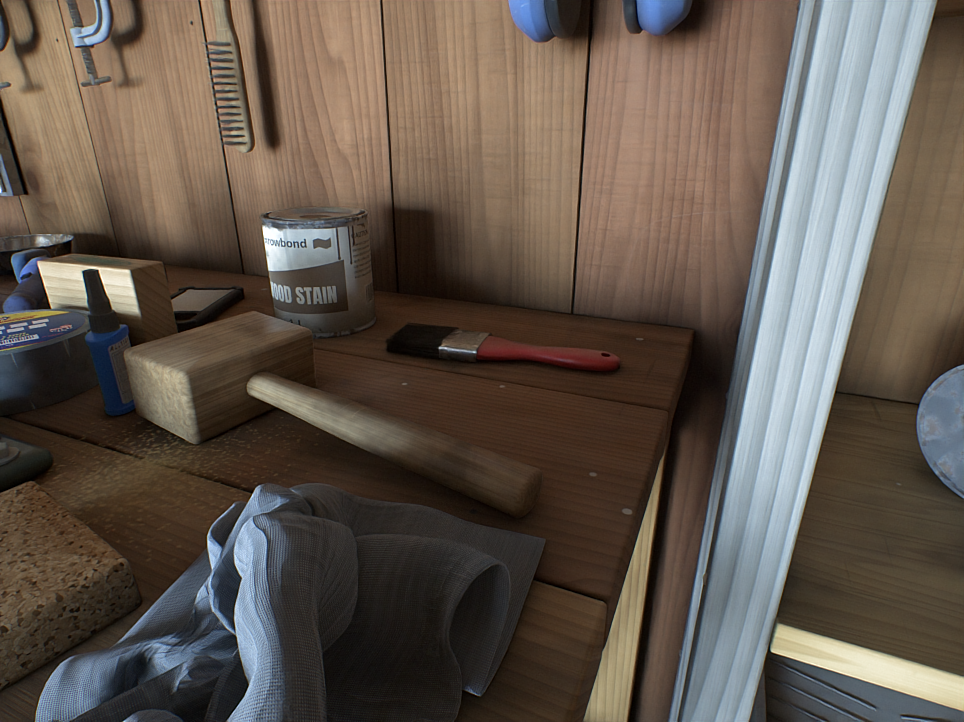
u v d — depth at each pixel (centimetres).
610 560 29.7
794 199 25.0
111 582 25.3
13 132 99.1
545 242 67.6
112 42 83.2
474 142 66.8
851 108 23.1
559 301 69.6
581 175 63.8
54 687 20.7
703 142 57.4
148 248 95.6
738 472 30.4
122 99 86.3
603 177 62.4
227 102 72.6
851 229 24.5
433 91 66.6
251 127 73.5
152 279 54.0
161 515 33.2
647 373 52.2
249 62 75.2
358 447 40.2
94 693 20.7
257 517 20.4
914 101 49.8
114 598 25.6
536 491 33.0
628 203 62.3
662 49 56.0
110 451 39.8
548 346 54.9
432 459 34.2
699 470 70.1
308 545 19.0
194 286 75.4
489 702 22.4
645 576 73.5
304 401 39.7
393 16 65.4
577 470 37.5
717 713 36.7
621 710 83.5
